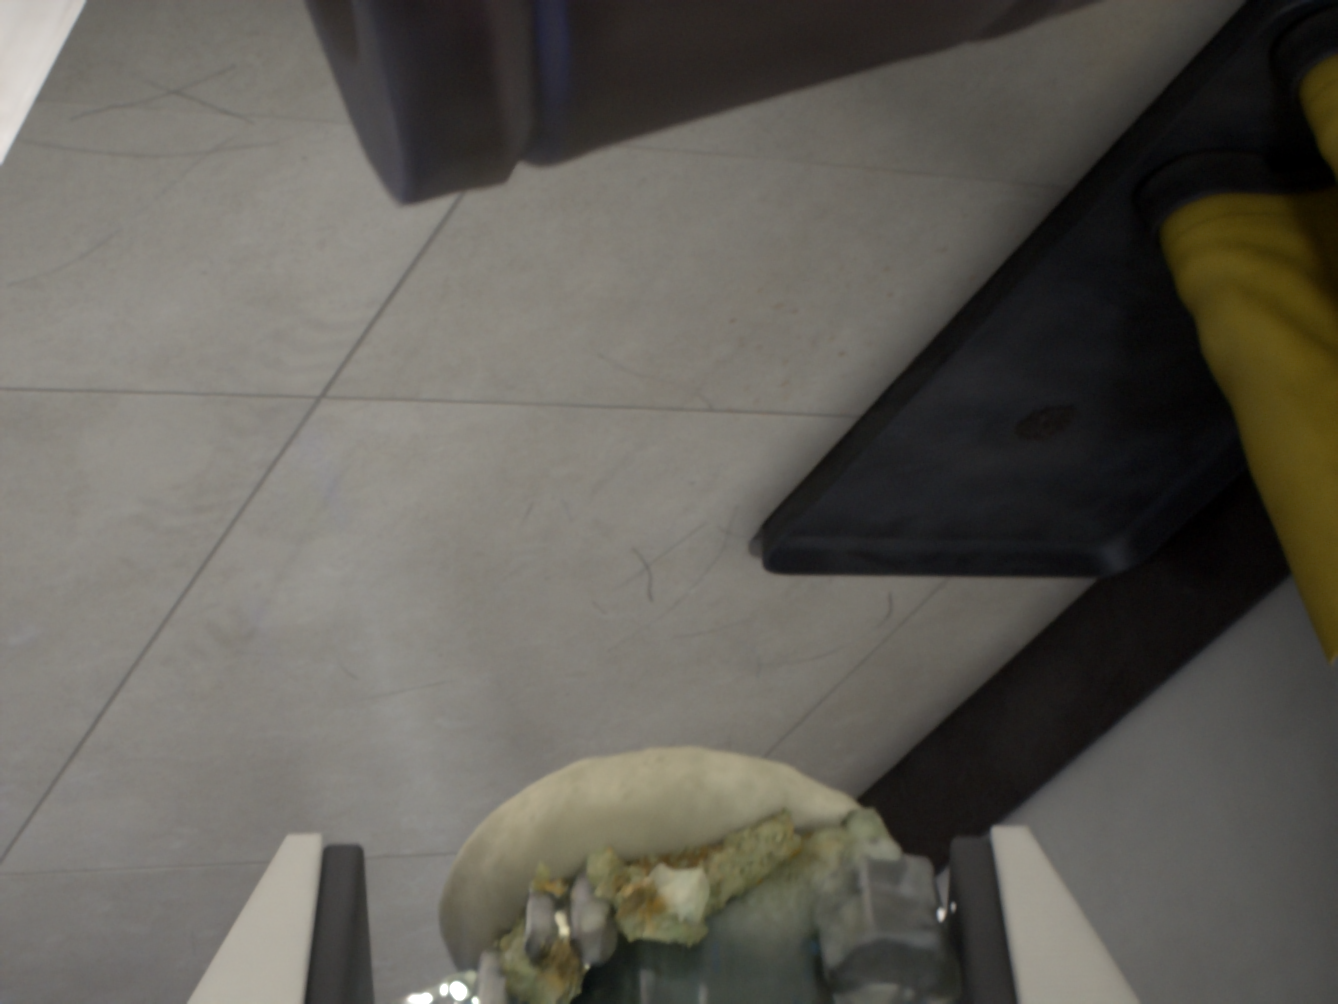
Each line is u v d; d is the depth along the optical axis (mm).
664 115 76
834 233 1817
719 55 71
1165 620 2281
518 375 1873
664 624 2228
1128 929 2349
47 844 2293
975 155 1777
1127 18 1688
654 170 1712
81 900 2399
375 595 2078
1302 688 2178
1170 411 2118
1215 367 1805
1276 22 1718
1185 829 2290
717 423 1986
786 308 1880
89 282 1673
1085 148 1798
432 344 1817
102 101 1536
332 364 1809
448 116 69
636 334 1864
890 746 2535
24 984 2517
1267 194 1829
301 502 1943
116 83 1526
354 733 2259
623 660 2264
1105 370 2042
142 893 2416
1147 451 2164
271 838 2386
